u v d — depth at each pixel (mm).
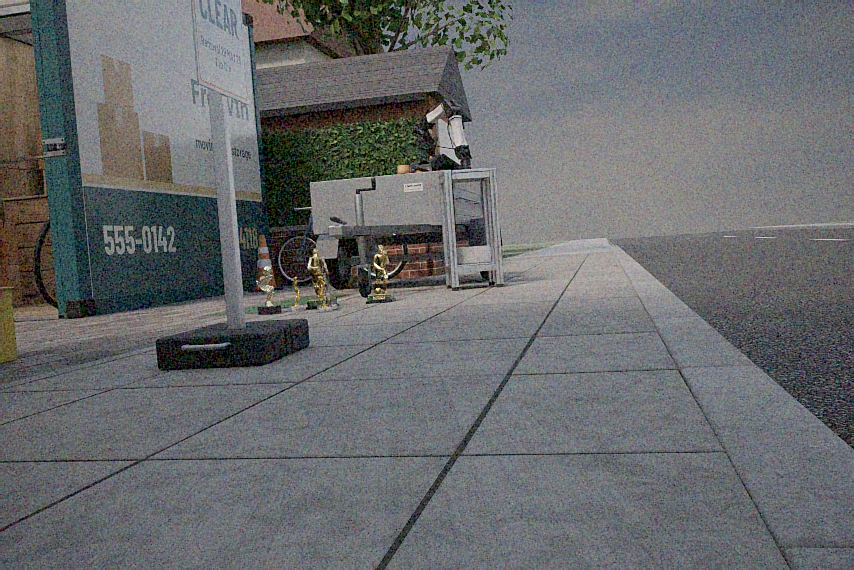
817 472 862
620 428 1122
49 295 4986
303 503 887
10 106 7101
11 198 6805
